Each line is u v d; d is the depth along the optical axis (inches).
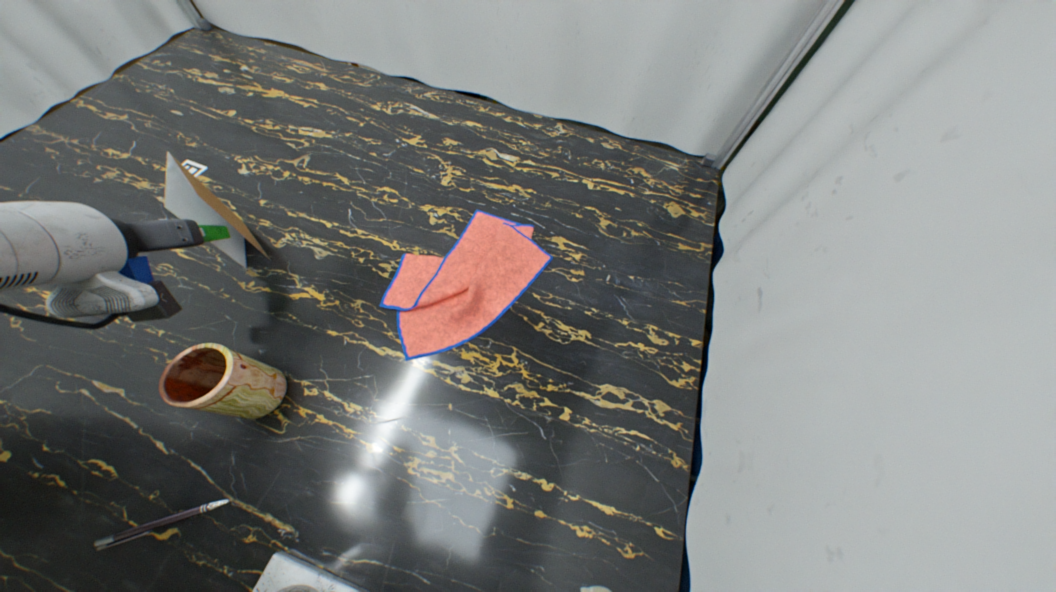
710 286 57.23
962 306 7.96
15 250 9.81
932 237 9.47
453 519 15.08
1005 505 6.40
